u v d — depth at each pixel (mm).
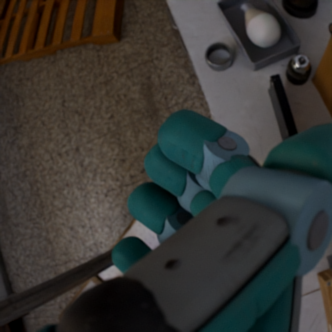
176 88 1503
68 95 1686
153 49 1567
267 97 493
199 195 102
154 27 1583
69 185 1611
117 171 1539
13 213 1709
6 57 1753
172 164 107
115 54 1630
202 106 1455
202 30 540
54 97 1714
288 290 55
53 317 1556
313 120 467
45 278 1595
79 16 1611
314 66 475
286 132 422
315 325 423
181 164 95
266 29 446
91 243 1535
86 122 1627
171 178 107
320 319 422
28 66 1817
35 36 1829
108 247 1506
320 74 426
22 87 1807
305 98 475
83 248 1545
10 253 1688
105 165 1563
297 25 490
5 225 1720
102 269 1063
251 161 83
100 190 1554
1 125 1823
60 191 1624
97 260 1043
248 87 504
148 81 1551
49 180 1654
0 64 1828
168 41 1548
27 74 1809
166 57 1539
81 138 1624
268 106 491
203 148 87
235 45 519
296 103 478
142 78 1563
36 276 1615
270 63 488
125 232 1307
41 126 1716
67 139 1650
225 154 84
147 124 1523
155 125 1511
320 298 429
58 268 1577
